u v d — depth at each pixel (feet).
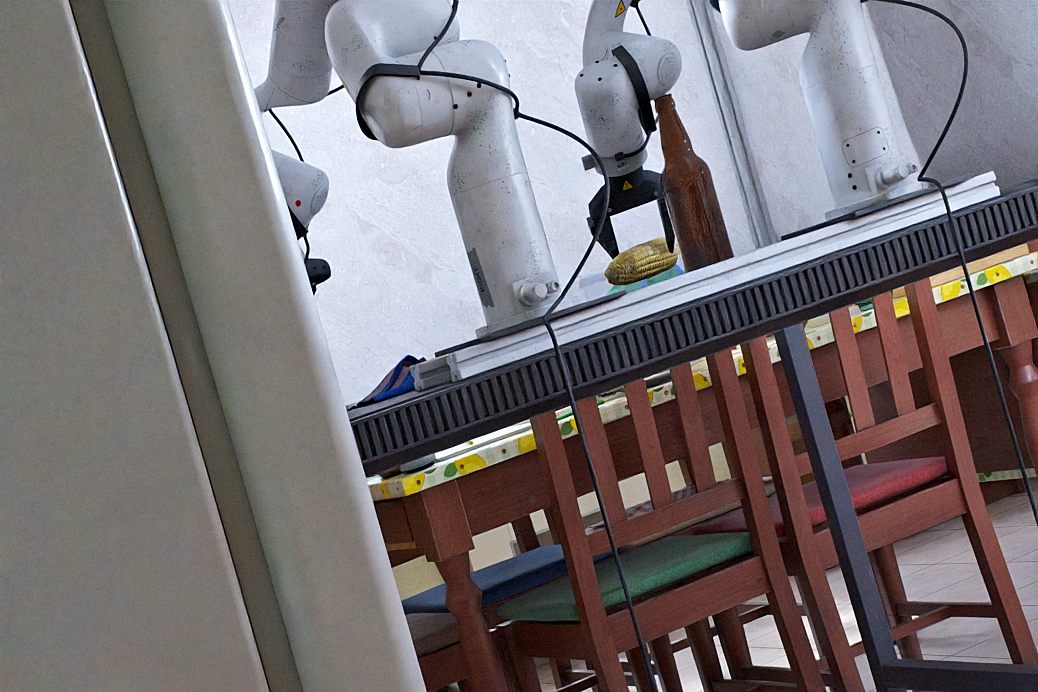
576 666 20.005
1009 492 21.666
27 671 2.554
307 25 8.859
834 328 12.765
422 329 11.408
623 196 9.424
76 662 2.577
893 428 12.912
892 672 12.030
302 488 2.706
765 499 12.548
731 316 7.923
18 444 2.575
